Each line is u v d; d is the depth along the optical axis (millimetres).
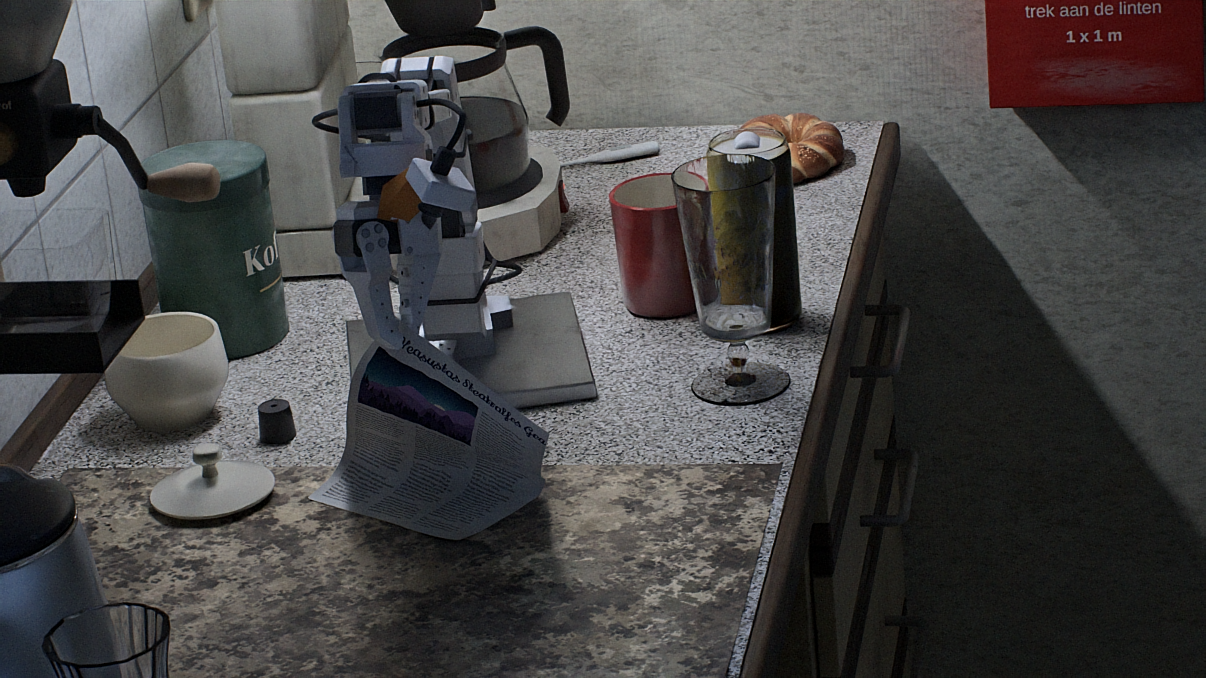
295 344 2401
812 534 2372
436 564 2030
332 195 2494
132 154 2071
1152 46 2640
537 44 2559
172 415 2255
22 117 1987
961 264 2815
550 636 1924
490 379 2266
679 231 2344
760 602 1944
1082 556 2918
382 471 2147
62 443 2269
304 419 2268
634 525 2055
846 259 2454
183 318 2309
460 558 2035
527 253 2518
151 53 2537
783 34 2753
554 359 2289
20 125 1990
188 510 2120
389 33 2821
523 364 2286
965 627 2973
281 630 1966
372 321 2022
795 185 2619
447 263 2242
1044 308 2818
